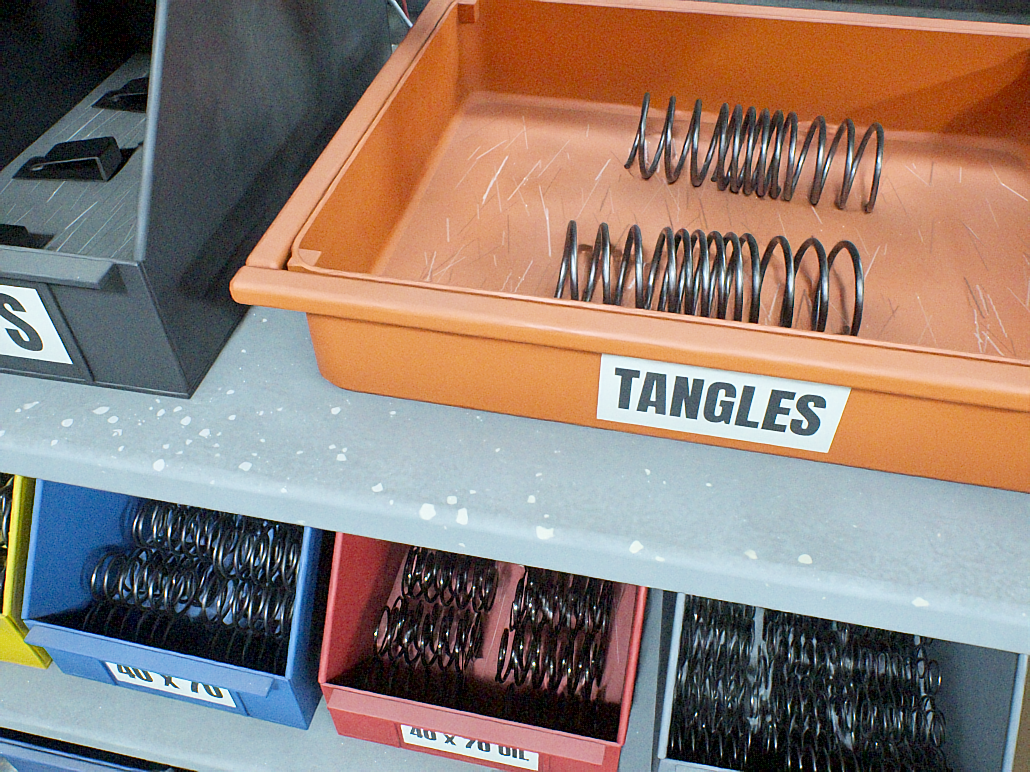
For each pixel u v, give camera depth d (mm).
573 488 380
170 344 396
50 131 596
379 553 700
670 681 569
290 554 703
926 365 325
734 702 680
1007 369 323
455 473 387
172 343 398
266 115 459
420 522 375
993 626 341
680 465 389
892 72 554
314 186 414
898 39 540
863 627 697
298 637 621
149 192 362
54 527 664
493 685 691
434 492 379
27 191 543
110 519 732
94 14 628
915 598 342
